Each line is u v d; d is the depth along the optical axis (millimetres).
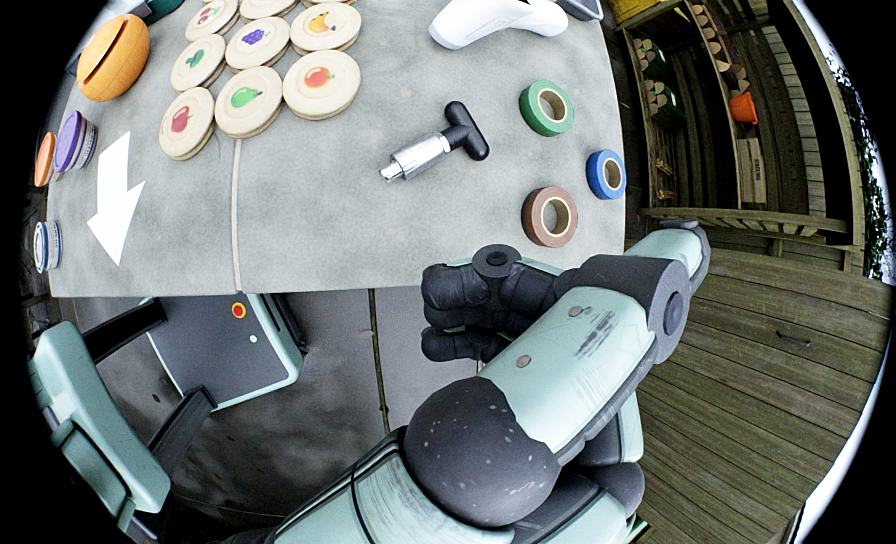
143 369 600
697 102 1155
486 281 70
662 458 915
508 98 225
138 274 124
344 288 204
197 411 479
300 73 145
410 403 1121
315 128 174
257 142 158
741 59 613
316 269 193
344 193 192
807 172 483
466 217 230
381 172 182
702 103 1116
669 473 835
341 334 970
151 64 77
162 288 139
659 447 957
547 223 261
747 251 1105
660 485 858
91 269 85
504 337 94
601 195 270
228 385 600
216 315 570
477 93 214
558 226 260
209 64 107
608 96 271
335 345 968
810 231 408
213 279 161
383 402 1079
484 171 229
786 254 772
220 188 152
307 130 172
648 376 1130
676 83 1343
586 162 269
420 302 1064
